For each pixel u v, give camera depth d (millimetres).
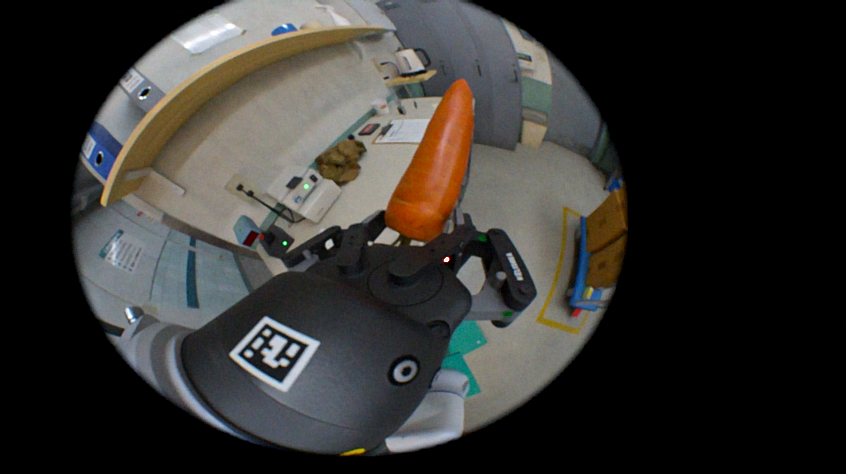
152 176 209
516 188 814
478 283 713
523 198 753
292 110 456
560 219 487
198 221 382
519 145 897
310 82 429
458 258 70
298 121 495
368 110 696
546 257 489
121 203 564
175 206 306
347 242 92
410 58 463
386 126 589
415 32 357
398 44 534
